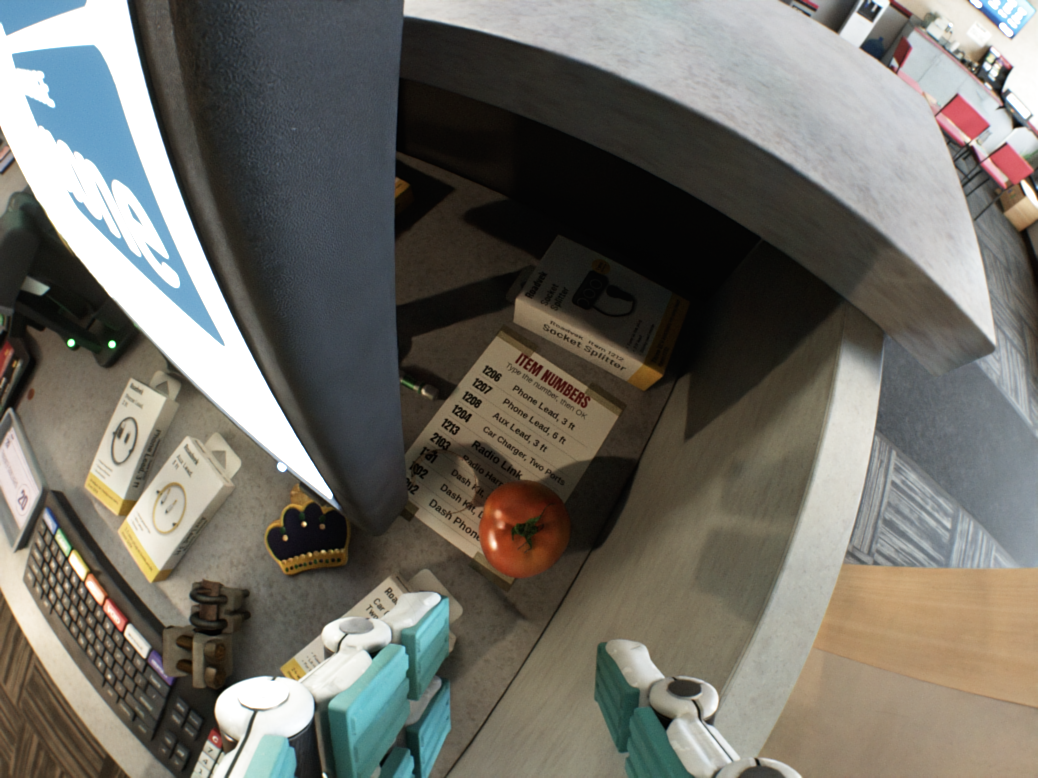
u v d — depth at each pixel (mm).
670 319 357
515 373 382
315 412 65
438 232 430
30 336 359
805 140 123
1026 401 1611
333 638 65
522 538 282
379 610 280
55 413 331
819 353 153
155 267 56
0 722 663
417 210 439
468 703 288
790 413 156
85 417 334
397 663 63
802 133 125
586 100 141
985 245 2118
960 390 1551
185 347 93
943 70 2216
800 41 172
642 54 132
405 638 73
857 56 187
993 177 1841
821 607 106
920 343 131
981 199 2432
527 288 357
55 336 363
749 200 139
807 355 164
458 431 362
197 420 347
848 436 126
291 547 311
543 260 368
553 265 367
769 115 126
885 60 2746
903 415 1462
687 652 129
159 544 286
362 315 58
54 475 308
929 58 2238
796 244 141
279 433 91
